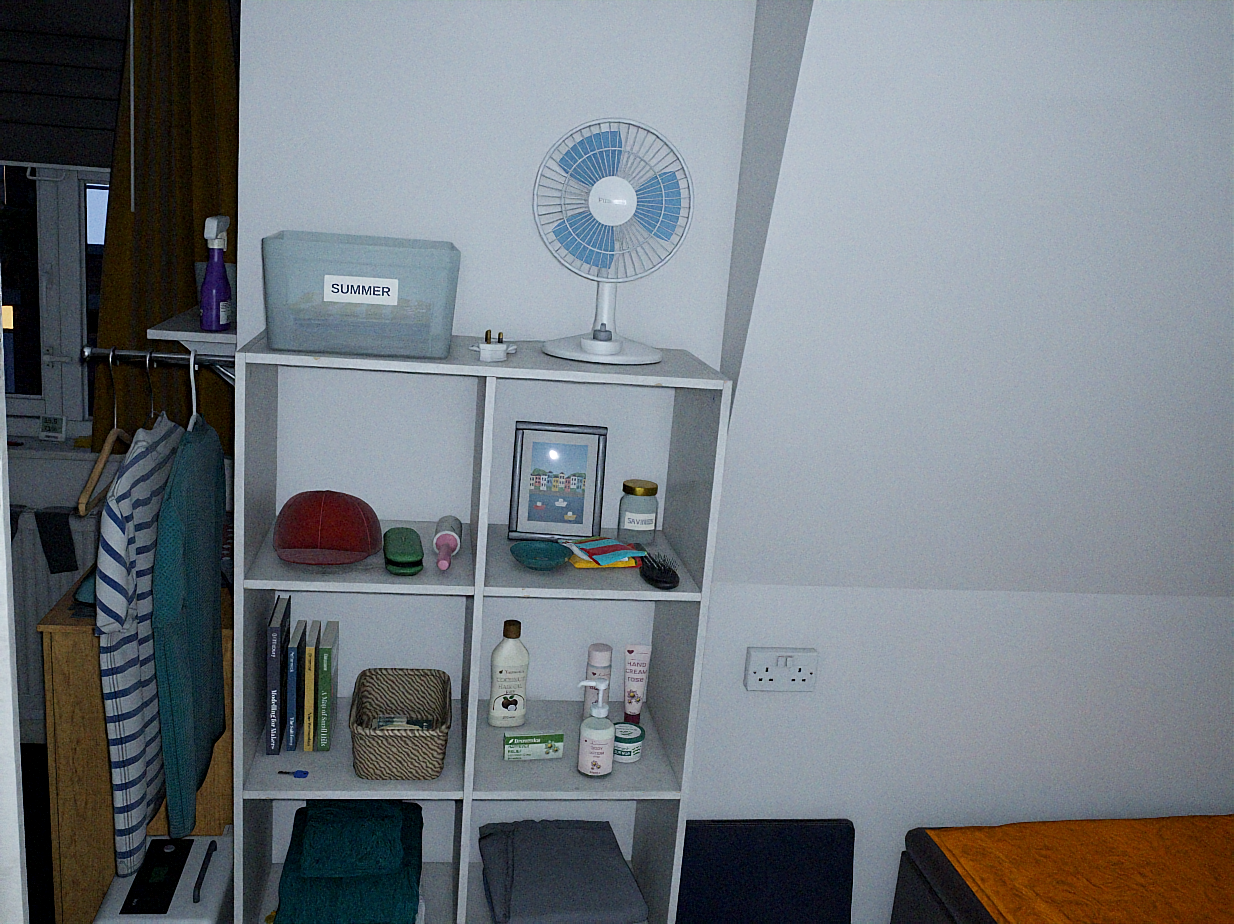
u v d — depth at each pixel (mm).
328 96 1997
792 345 2049
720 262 2167
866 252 1969
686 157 2112
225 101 2947
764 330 2027
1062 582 2426
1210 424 2249
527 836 2294
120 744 1854
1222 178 1970
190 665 1972
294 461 2137
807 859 2444
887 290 2013
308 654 1988
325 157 2020
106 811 2348
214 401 3186
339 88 1996
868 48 1785
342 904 1976
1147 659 2513
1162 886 2232
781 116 1879
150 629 1960
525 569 1963
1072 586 2436
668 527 2208
